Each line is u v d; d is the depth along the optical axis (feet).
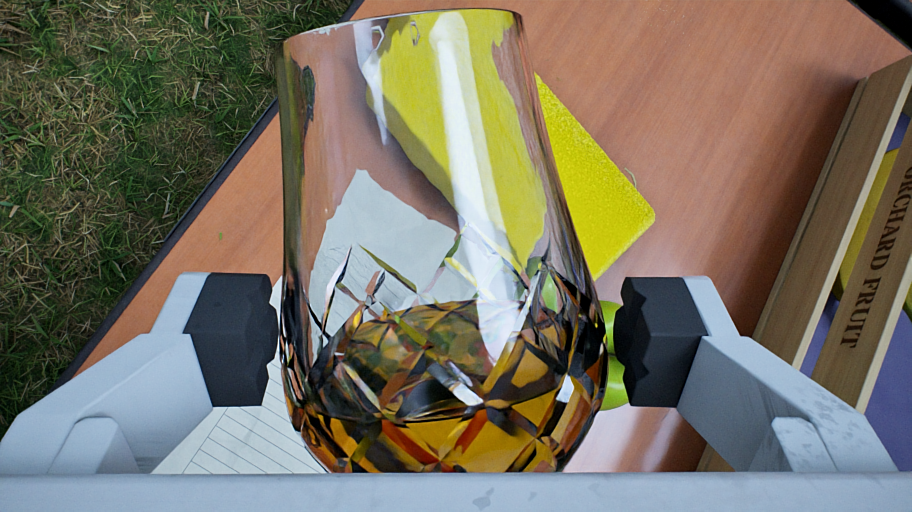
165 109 3.796
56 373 3.423
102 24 3.785
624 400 1.378
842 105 1.885
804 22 1.898
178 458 1.346
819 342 1.706
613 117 1.705
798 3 1.904
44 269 3.525
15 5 3.691
